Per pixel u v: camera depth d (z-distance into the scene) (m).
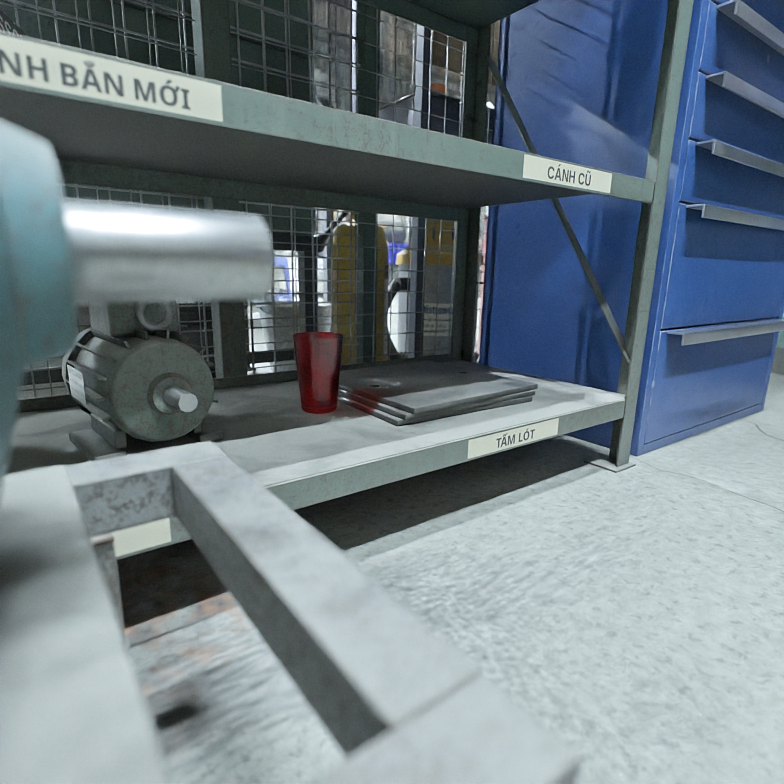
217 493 0.317
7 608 0.196
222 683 0.464
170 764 0.389
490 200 1.110
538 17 1.113
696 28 0.877
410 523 0.764
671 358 1.062
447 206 1.214
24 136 0.166
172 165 0.793
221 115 0.444
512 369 1.295
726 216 1.003
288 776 0.381
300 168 0.795
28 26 0.947
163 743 0.405
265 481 0.558
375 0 1.004
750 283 1.221
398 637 0.196
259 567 0.240
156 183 0.844
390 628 0.200
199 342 1.534
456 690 0.172
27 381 1.060
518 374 1.170
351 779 0.141
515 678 0.477
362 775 0.142
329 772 0.143
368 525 0.755
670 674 0.485
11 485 0.304
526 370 1.260
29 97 0.482
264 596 0.237
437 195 1.051
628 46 0.970
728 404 1.294
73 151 0.710
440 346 1.763
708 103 0.942
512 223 1.237
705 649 0.519
